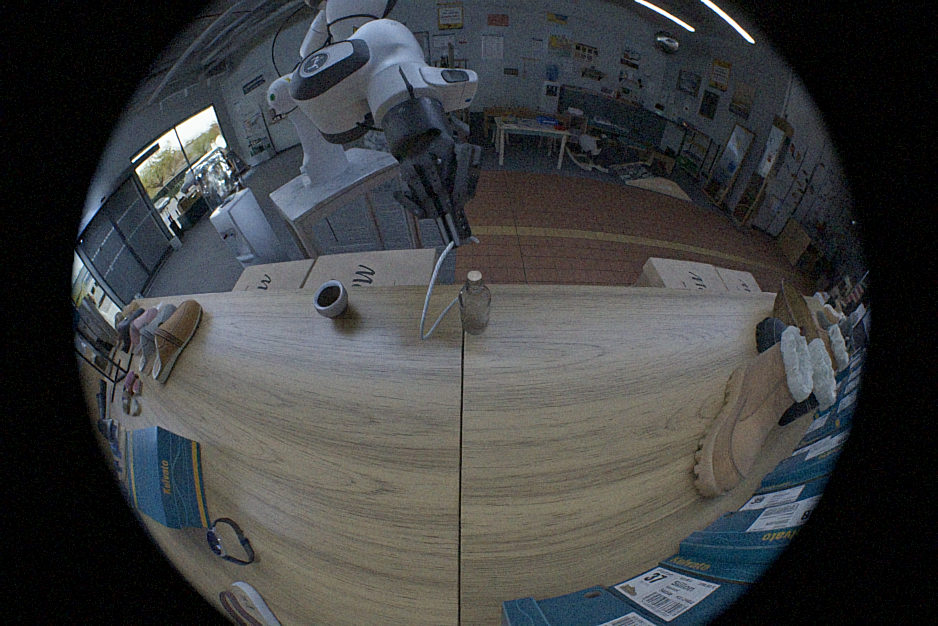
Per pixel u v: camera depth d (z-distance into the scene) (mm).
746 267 1605
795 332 127
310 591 100
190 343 309
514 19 2414
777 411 114
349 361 312
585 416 263
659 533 147
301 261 541
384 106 195
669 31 1563
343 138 282
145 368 216
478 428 262
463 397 285
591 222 1825
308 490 199
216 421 226
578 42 2639
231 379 277
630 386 280
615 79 3175
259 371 292
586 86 3500
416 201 268
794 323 206
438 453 244
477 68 3437
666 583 69
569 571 143
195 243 2186
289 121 3798
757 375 178
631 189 2305
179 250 2203
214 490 151
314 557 140
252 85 2552
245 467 196
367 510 196
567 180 2289
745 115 1219
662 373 285
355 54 149
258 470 199
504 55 3157
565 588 127
